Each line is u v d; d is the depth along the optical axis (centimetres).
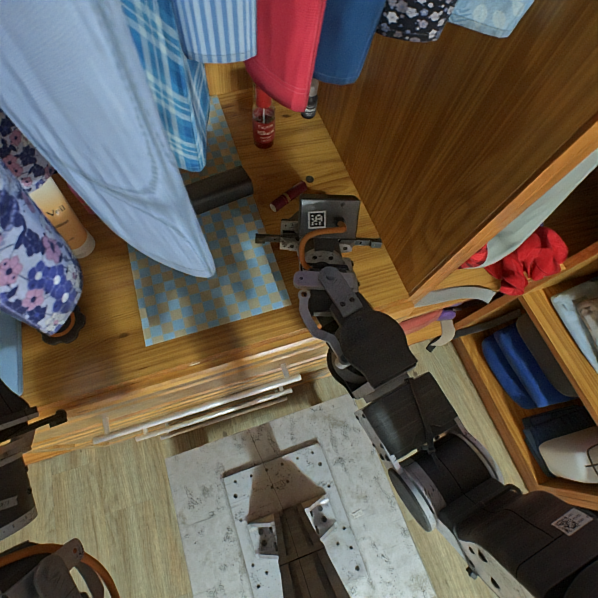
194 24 22.5
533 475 111.2
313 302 40.0
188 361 55.0
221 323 57.3
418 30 25.9
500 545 23.1
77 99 9.3
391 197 56.2
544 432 111.7
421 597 70.1
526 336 106.1
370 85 53.3
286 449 80.4
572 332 91.0
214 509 75.9
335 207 40.6
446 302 78.8
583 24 25.1
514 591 22.6
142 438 85.0
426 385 34.4
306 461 78.5
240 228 64.1
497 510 27.8
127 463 121.5
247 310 58.1
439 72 39.3
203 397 78.2
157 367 54.7
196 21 22.2
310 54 25.1
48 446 76.1
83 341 56.2
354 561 71.5
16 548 29.2
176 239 15.1
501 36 29.0
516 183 33.8
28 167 26.8
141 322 57.4
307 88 28.0
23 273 14.4
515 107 31.8
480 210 39.0
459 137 39.1
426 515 31.0
